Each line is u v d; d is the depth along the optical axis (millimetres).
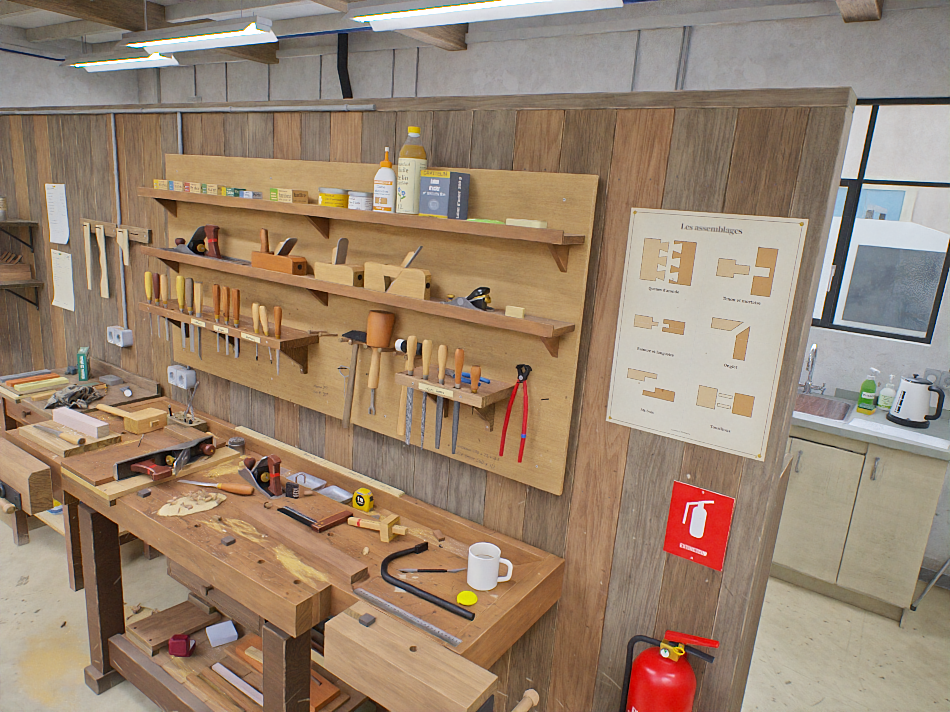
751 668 2711
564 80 4175
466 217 1833
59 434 2298
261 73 5771
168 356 2942
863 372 3483
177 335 2799
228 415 2748
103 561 2240
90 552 2217
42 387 2893
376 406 2180
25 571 2996
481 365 1905
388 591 1618
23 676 2386
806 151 1379
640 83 3905
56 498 2233
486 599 1615
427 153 1942
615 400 1722
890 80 3213
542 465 1840
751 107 1428
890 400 3343
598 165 1645
